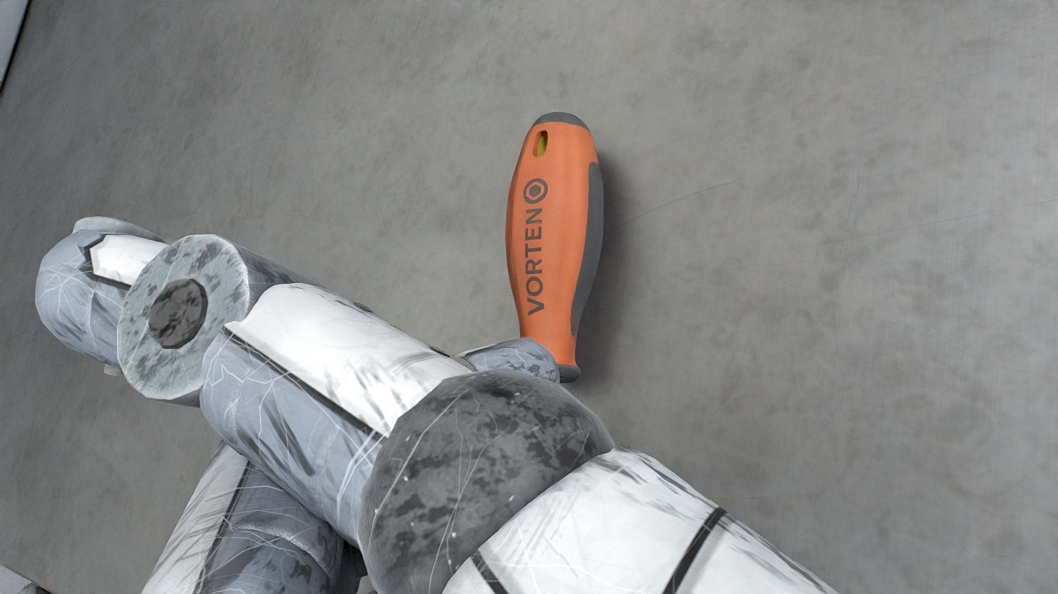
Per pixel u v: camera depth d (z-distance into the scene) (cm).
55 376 31.6
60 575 27.9
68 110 37.1
